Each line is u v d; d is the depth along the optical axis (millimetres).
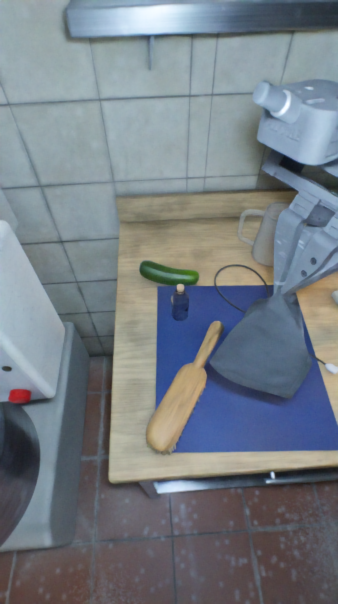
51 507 894
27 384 506
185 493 1252
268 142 170
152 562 1124
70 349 1195
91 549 1149
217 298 734
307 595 1063
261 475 1093
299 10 322
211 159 792
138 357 649
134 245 851
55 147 741
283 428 556
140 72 629
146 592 1075
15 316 432
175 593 1073
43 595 1075
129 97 665
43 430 1005
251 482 1081
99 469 1310
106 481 1283
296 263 255
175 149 765
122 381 618
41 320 527
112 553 1141
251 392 597
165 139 743
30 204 865
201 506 1225
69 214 902
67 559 1132
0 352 415
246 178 842
